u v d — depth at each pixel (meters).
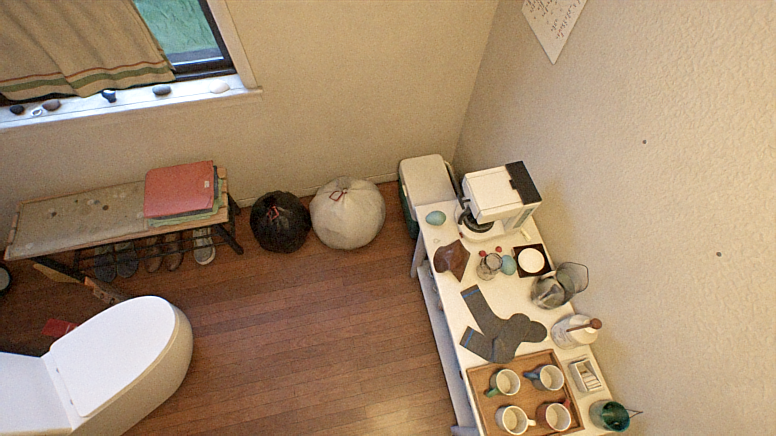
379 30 1.465
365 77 1.657
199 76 1.571
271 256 2.203
